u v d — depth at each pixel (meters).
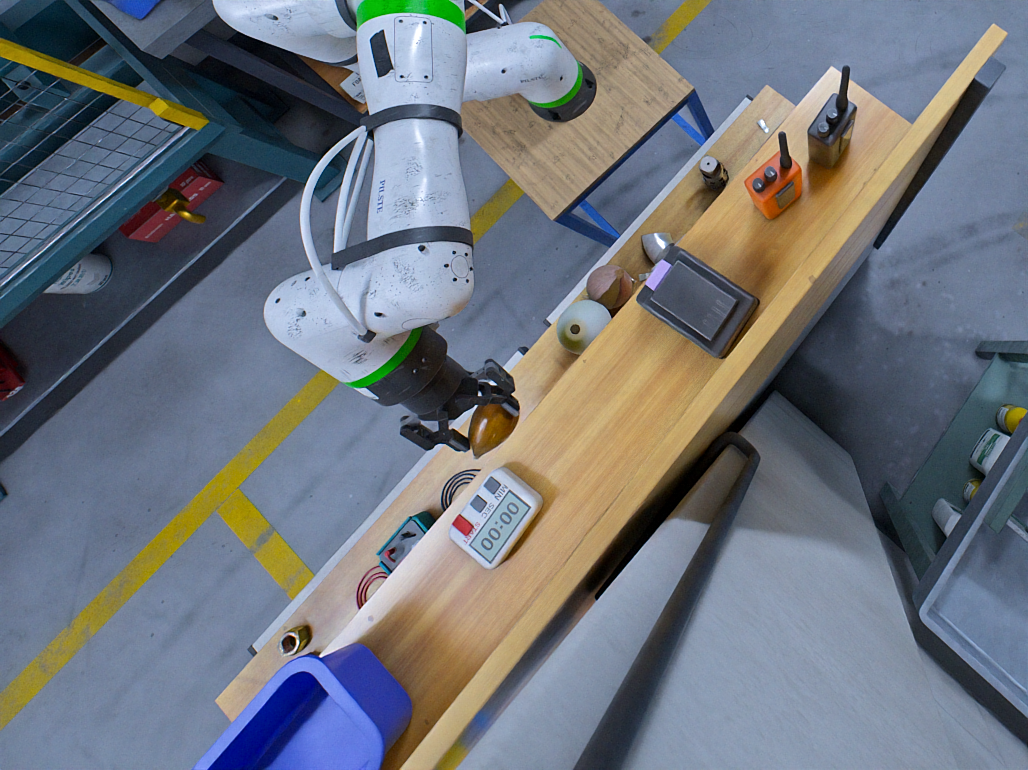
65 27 1.568
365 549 1.028
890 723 0.474
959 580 1.098
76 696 1.686
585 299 1.137
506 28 1.248
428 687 0.615
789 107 1.281
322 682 0.555
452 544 0.653
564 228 2.097
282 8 0.828
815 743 0.375
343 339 0.715
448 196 0.753
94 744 1.655
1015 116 2.240
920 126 0.572
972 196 2.146
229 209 1.934
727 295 0.676
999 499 1.064
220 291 2.022
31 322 1.824
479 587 0.641
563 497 0.668
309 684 0.601
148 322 1.990
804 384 1.951
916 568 1.214
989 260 2.078
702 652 0.372
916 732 0.495
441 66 0.807
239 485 1.848
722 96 2.253
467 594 0.639
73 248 1.396
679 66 2.289
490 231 2.091
